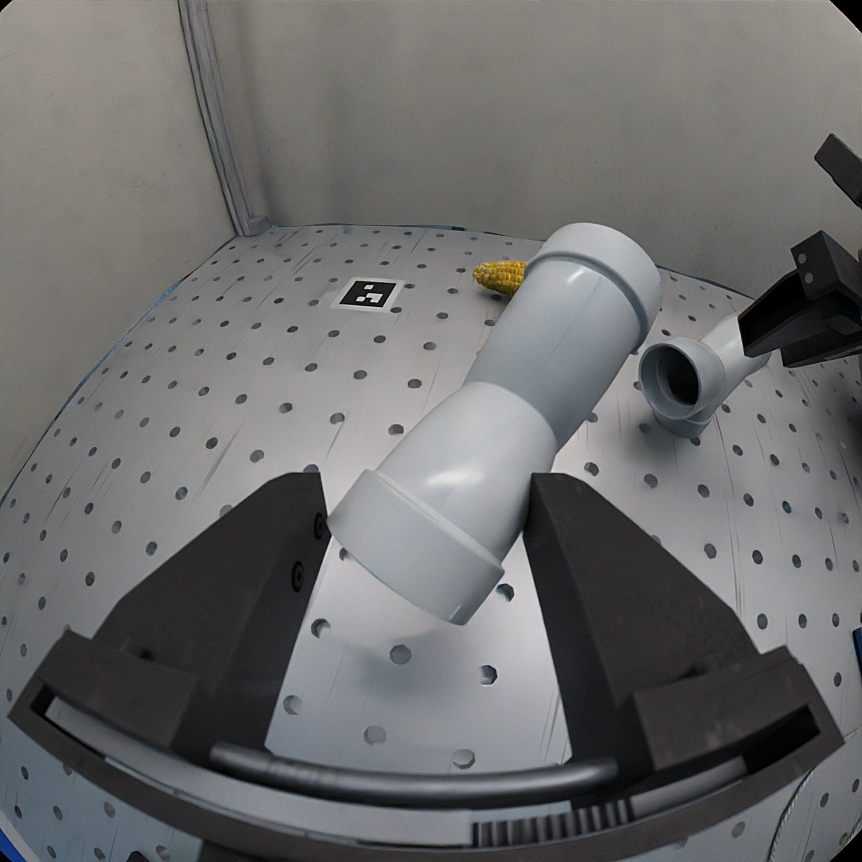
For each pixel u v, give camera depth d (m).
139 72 0.249
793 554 0.195
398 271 0.441
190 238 0.476
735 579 0.195
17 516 0.240
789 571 0.188
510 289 0.374
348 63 0.337
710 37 0.180
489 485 0.099
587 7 0.215
